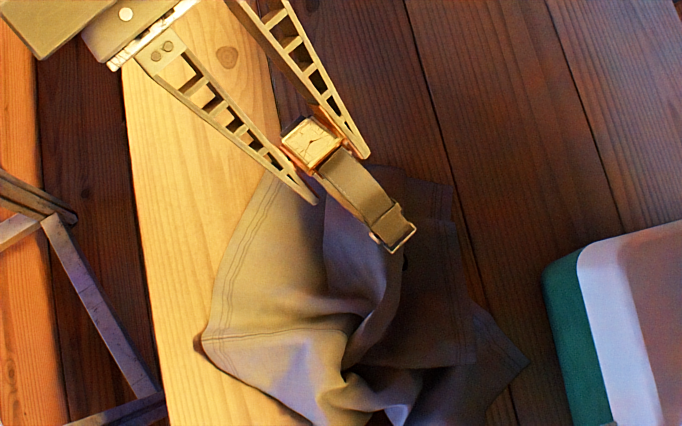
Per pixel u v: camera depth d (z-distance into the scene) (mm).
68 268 1148
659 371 396
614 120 654
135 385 1072
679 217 615
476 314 569
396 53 677
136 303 1257
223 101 303
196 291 578
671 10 707
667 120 655
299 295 564
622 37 692
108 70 1452
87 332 1229
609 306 436
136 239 1308
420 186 621
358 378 522
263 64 668
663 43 690
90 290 1134
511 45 684
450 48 681
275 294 565
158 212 606
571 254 519
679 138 648
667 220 614
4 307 1239
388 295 538
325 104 320
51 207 1168
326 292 579
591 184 628
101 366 1204
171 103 649
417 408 530
